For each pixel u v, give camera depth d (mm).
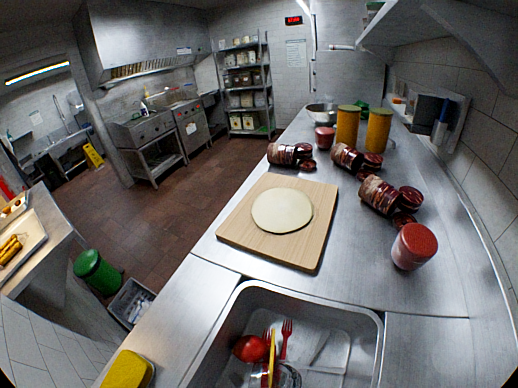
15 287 223
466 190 312
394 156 677
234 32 2504
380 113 618
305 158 705
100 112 1838
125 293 1028
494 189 216
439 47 397
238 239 424
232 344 340
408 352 180
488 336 117
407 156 666
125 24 1395
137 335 253
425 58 515
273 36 2352
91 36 1167
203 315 296
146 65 2162
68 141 2884
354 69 1197
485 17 110
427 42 472
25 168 1882
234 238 427
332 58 1218
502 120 191
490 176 231
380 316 264
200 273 375
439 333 183
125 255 1440
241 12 2259
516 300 105
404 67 769
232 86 2882
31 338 174
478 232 227
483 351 110
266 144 3036
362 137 856
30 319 220
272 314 424
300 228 429
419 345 182
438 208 405
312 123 1080
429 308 226
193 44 2405
